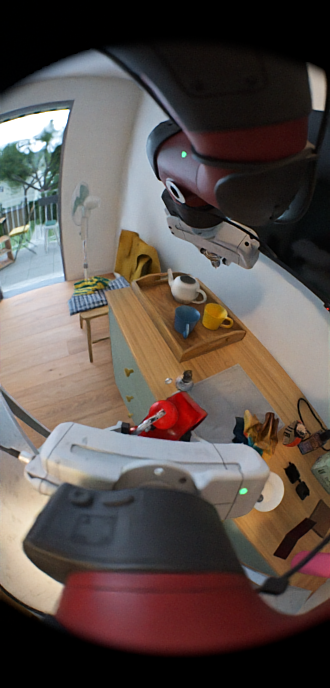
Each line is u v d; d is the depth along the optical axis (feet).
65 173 3.551
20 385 3.691
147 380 1.717
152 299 2.427
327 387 1.690
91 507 0.208
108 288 4.292
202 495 0.363
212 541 0.166
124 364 2.600
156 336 2.072
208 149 0.210
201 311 2.473
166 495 0.249
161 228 3.608
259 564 0.928
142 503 0.223
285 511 1.077
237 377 1.939
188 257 3.177
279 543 0.862
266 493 1.174
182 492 0.267
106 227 5.941
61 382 4.107
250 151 0.188
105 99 1.849
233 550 0.166
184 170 0.426
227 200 0.357
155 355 1.908
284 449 1.489
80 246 5.944
